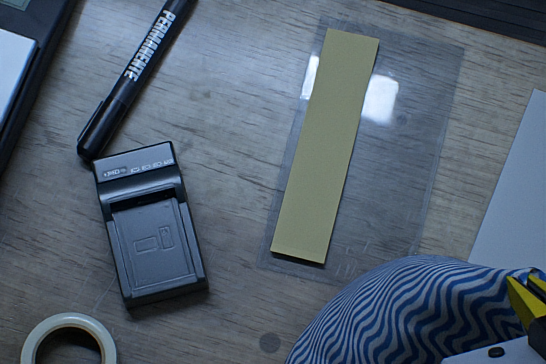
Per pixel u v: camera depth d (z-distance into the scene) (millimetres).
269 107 1057
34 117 1058
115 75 1065
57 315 1003
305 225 1031
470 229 1033
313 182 1039
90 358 1014
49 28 1044
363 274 962
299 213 1033
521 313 675
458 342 774
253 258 1030
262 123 1054
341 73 1059
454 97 1058
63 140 1053
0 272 1029
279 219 1032
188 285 1004
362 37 1065
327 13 1075
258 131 1053
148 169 1022
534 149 1046
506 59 1064
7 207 1041
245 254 1031
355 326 862
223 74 1064
